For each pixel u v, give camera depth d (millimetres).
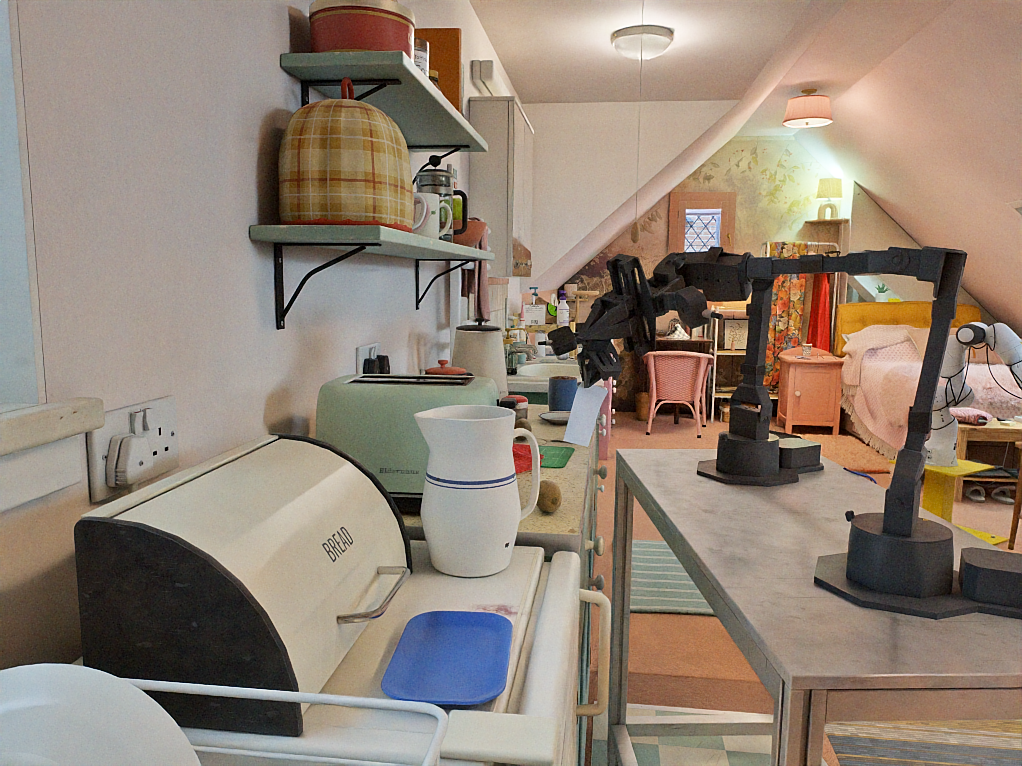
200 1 966
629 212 5333
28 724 385
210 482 742
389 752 595
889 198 6277
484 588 912
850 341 6311
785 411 6504
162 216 899
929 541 974
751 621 926
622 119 4156
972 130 4412
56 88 723
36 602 717
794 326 6838
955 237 5860
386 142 1140
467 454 916
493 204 2757
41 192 708
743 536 1237
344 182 1105
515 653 756
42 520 722
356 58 1180
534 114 4210
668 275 1100
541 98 4084
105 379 806
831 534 1252
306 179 1106
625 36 2937
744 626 943
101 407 753
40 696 394
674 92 3921
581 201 4242
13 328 705
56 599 743
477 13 2793
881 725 2188
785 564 1116
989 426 4419
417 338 2096
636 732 1942
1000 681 809
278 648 602
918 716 813
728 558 1137
